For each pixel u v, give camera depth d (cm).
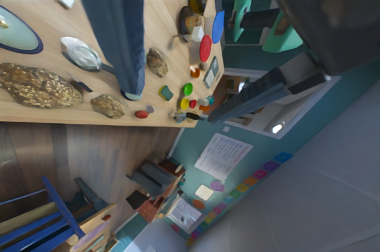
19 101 20.6
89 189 108.7
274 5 114.2
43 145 79.5
